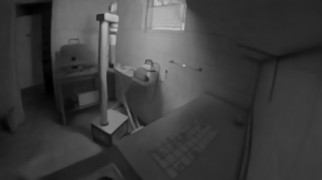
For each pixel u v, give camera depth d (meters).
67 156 1.458
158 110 2.230
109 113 2.105
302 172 0.066
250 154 0.495
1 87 1.077
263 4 0.080
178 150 0.640
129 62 2.707
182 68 1.760
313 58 0.079
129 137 0.689
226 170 0.521
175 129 0.812
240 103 1.232
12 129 1.240
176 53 1.798
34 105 2.271
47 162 1.223
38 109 2.189
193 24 1.541
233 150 0.648
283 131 0.173
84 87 2.597
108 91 3.277
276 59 0.327
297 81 0.139
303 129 0.091
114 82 3.364
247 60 1.117
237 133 0.805
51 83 3.743
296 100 0.135
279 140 0.183
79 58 2.476
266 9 0.085
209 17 0.201
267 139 0.284
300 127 0.102
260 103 0.614
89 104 2.443
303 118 0.098
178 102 1.889
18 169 0.848
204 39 1.459
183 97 1.812
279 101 0.246
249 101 1.150
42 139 1.521
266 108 0.410
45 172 1.084
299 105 0.119
